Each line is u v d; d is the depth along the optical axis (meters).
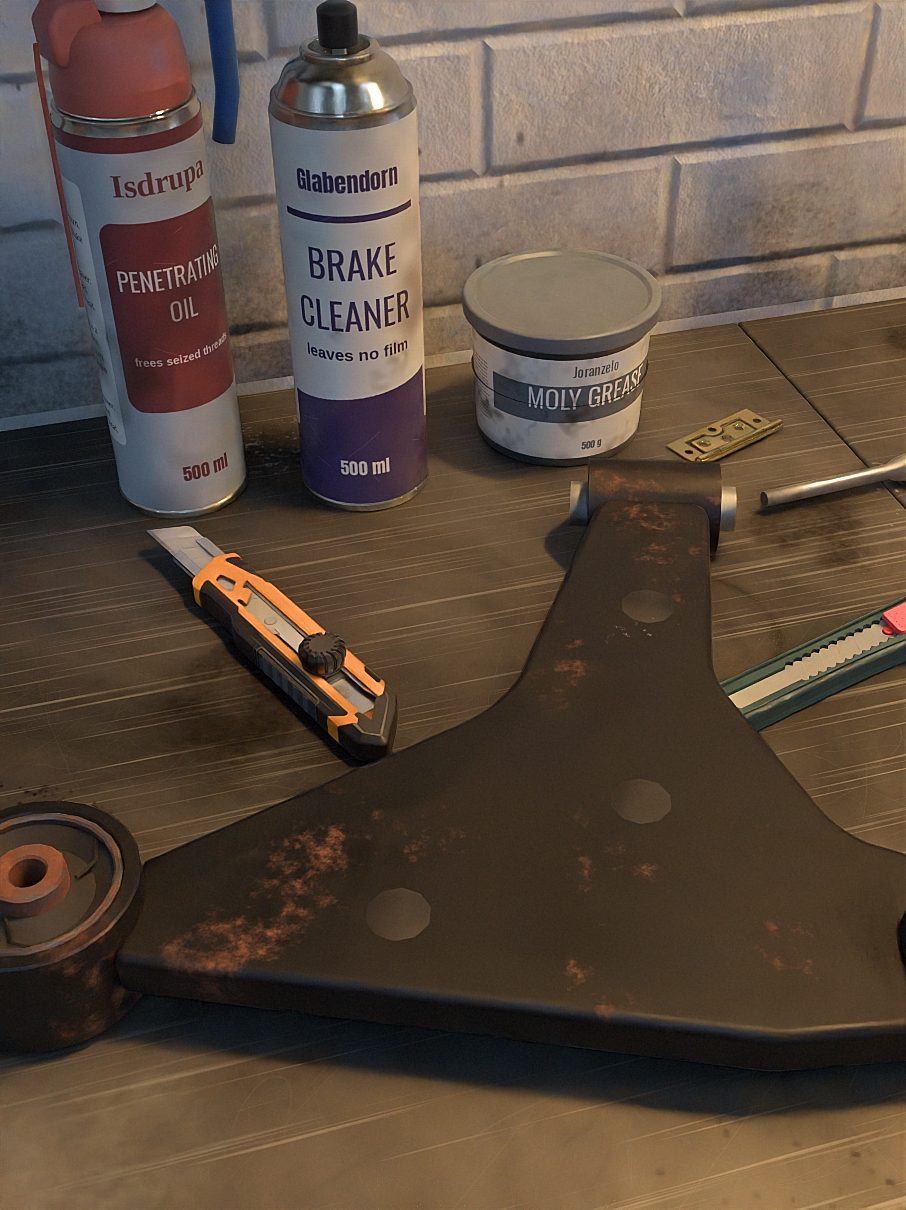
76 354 0.789
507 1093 0.456
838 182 0.853
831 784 0.560
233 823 0.501
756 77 0.797
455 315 0.838
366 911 0.469
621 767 0.518
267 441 0.759
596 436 0.727
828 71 0.807
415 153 0.618
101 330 0.649
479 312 0.702
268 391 0.836
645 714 0.540
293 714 0.595
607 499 0.650
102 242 0.616
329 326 0.645
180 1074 0.463
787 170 0.839
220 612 0.633
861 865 0.481
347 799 0.508
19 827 0.487
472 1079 0.460
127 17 0.577
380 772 0.518
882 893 0.472
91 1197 0.431
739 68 0.791
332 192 0.604
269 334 0.813
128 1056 0.469
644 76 0.779
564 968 0.450
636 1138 0.444
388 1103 0.454
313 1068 0.464
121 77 0.574
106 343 0.651
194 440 0.680
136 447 0.682
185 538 0.671
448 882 0.478
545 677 0.557
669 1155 0.439
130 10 0.576
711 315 0.886
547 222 0.817
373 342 0.650
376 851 0.489
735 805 0.503
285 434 0.764
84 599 0.656
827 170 0.846
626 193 0.820
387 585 0.661
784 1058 0.436
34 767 0.572
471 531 0.694
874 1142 0.442
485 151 0.781
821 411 0.776
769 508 0.705
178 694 0.605
